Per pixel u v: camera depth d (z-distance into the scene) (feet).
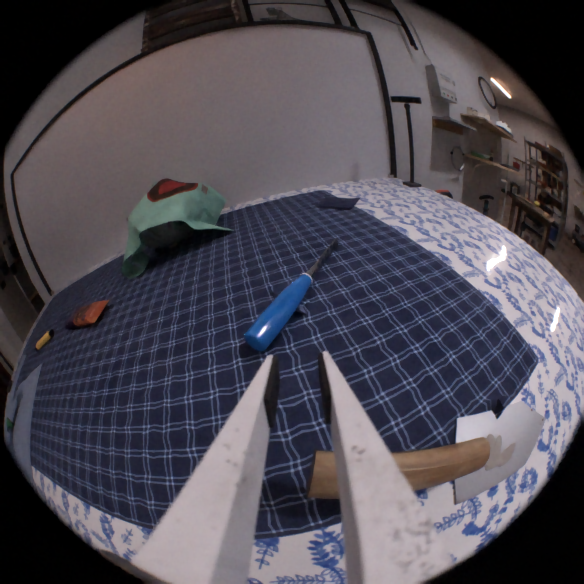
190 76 1.353
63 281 2.212
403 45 1.357
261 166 2.364
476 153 2.731
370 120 2.201
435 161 3.143
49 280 2.056
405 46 1.366
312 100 1.930
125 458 0.479
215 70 1.395
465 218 1.482
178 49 0.971
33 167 0.874
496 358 0.543
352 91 1.887
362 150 2.481
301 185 2.638
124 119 1.395
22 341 2.296
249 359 0.804
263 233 1.673
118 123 1.390
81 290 1.766
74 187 1.583
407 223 1.480
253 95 1.757
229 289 1.173
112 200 1.974
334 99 1.952
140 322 1.090
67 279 2.233
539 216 2.716
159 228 1.602
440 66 1.555
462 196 3.788
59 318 1.410
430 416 0.498
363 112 2.113
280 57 1.437
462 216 1.519
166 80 1.272
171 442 0.557
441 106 2.314
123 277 1.653
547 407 0.245
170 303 1.176
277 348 0.825
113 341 0.998
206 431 0.592
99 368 0.843
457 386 0.537
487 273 0.904
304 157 2.412
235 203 2.567
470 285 0.866
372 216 1.637
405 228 1.418
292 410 0.625
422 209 1.686
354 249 1.277
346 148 2.430
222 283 1.231
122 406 0.667
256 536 0.304
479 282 0.869
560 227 3.055
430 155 3.049
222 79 1.512
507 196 10.151
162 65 1.077
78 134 1.144
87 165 1.516
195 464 0.498
